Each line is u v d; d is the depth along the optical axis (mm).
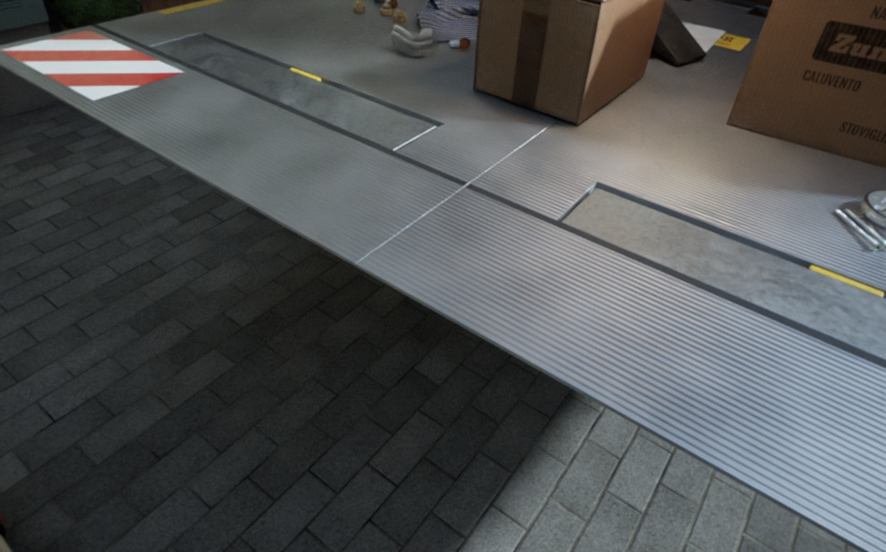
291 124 920
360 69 1117
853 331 612
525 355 561
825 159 919
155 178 2344
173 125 897
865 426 515
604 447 1464
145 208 2177
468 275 651
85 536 1229
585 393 530
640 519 1320
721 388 541
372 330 1742
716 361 567
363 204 752
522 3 917
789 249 721
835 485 468
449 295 623
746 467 476
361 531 1267
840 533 436
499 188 800
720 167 880
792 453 489
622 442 1478
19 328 1677
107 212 2145
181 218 2139
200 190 2291
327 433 1455
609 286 648
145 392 1525
